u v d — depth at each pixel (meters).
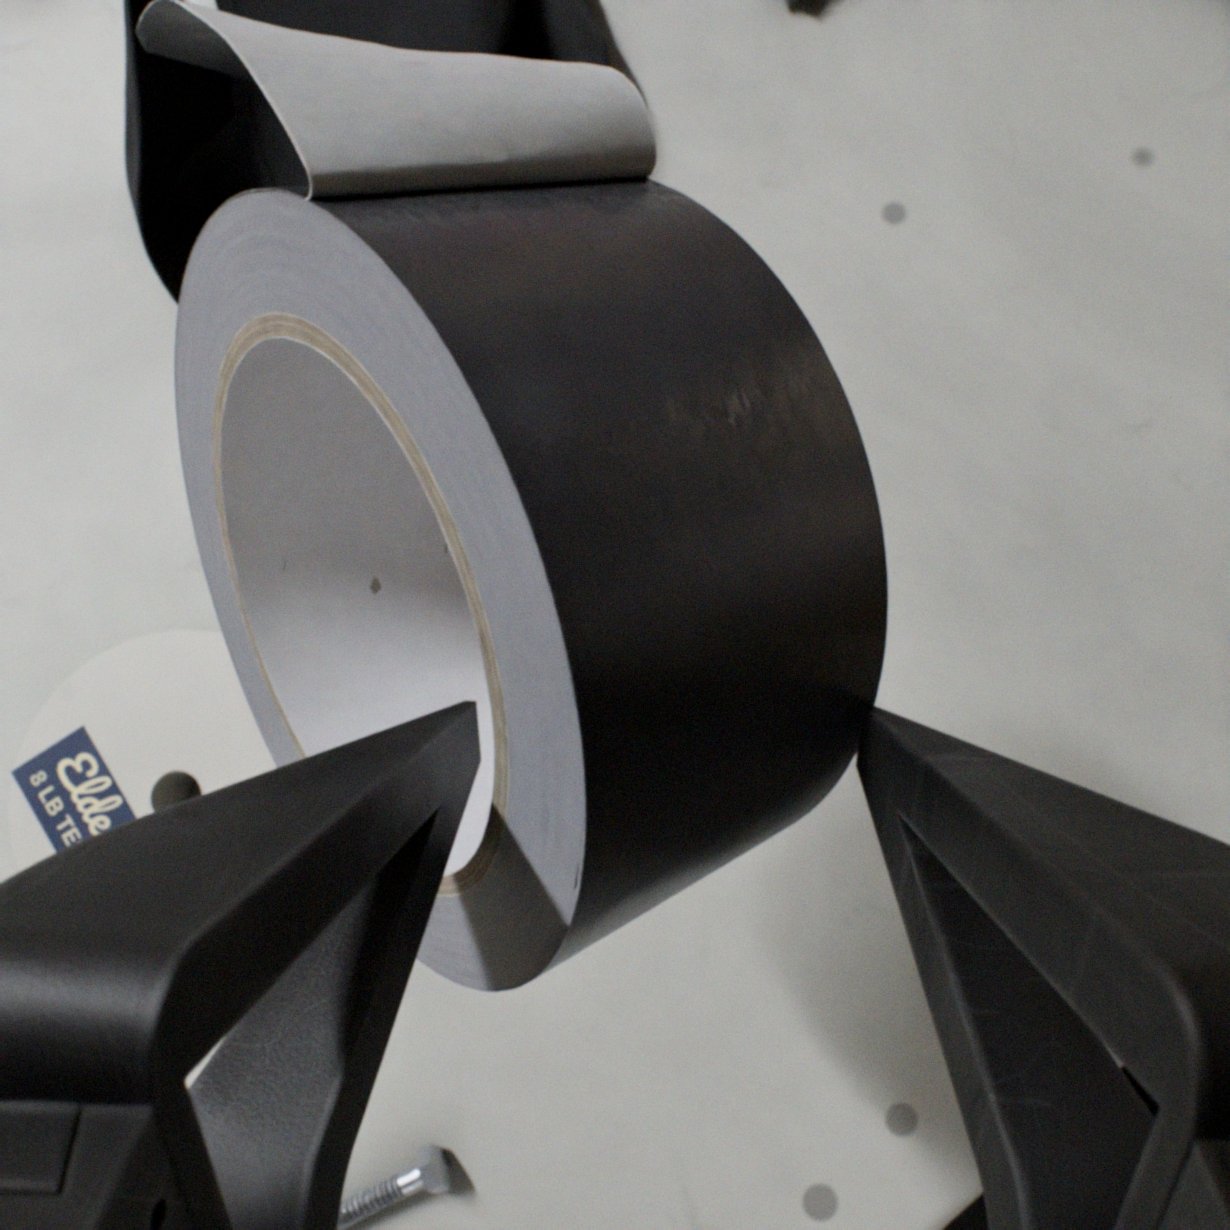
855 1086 0.335
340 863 0.100
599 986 0.342
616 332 0.116
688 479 0.115
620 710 0.110
